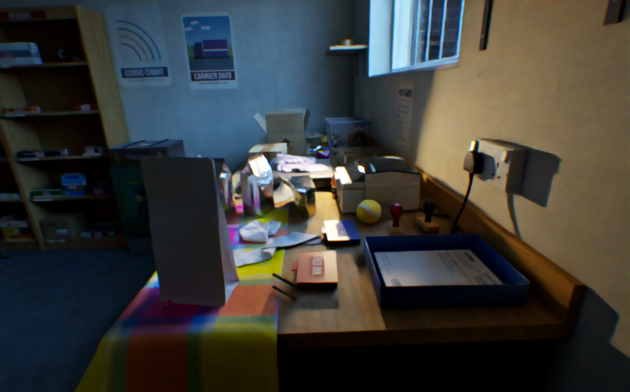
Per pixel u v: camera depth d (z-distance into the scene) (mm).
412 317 520
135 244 2611
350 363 583
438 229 802
